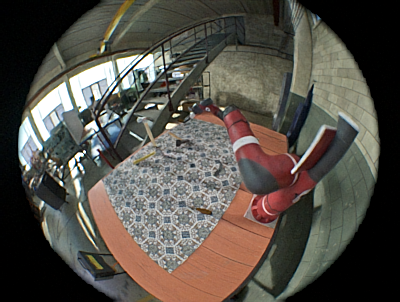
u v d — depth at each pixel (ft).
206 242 1.169
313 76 2.252
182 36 13.364
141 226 1.330
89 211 2.860
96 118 2.218
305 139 3.573
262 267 1.250
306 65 2.305
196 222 1.468
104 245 1.687
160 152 2.684
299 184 0.720
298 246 0.865
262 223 1.251
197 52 6.579
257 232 1.168
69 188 3.458
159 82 7.135
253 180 0.846
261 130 3.572
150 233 1.248
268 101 9.589
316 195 1.539
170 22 8.628
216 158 2.623
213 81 11.962
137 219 1.430
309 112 3.330
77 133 4.609
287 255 0.921
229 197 1.806
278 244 1.748
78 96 9.780
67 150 4.366
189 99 9.978
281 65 5.881
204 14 6.630
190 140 3.258
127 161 2.654
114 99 18.143
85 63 6.343
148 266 0.688
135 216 1.473
